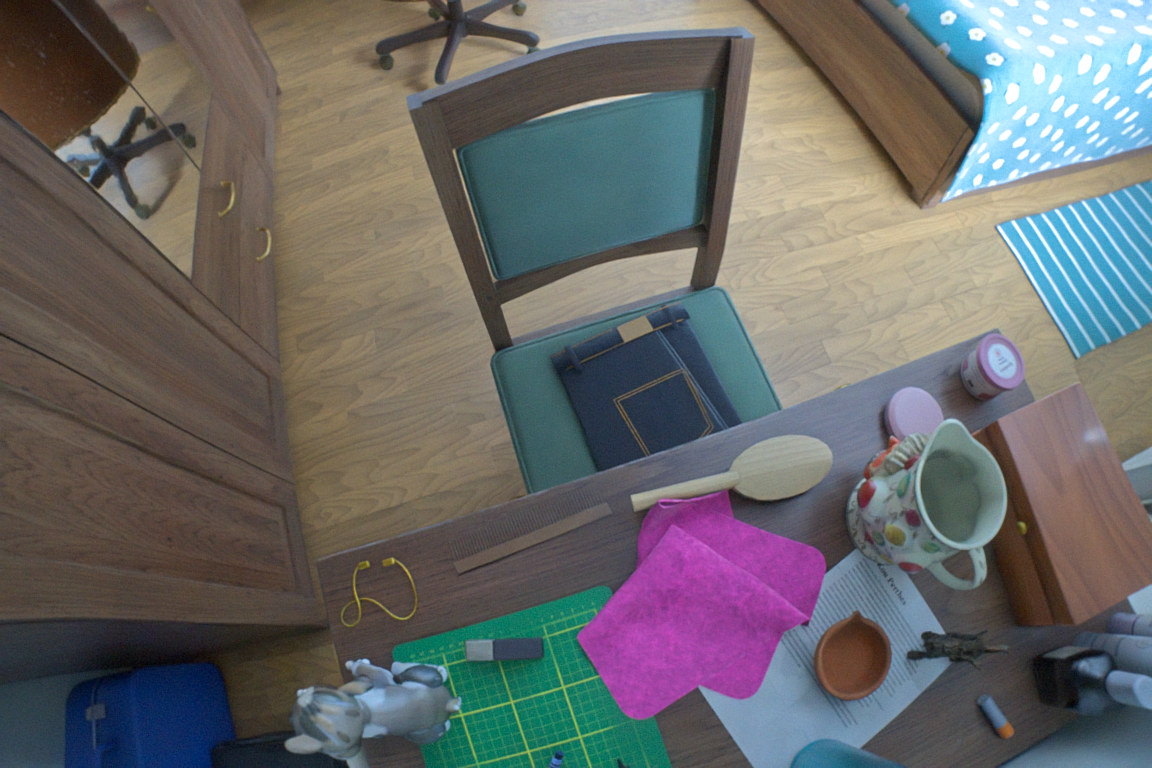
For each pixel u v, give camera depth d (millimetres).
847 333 1428
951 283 1479
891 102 1487
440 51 1913
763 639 485
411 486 1320
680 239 853
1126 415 1305
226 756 892
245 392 1117
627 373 877
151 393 770
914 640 478
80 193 669
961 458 441
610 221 781
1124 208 1587
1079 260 1504
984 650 431
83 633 574
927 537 400
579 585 517
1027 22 1141
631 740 460
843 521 527
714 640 490
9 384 491
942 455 454
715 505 537
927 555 415
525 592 516
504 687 481
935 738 440
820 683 446
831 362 1399
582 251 817
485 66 1861
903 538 418
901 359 1396
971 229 1553
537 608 507
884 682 466
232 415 1038
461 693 479
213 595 776
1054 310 1431
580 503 545
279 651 1177
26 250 553
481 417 1377
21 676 763
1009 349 535
